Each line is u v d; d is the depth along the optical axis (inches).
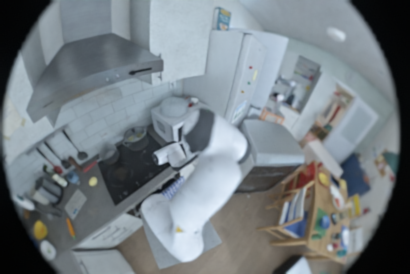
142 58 15.14
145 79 25.59
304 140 110.01
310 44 55.86
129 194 24.05
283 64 77.15
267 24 60.44
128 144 31.74
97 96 23.65
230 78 32.35
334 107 93.48
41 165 12.89
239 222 48.42
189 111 37.58
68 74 7.82
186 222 8.34
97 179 24.59
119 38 13.53
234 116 43.19
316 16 19.22
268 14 42.32
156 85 38.35
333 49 36.63
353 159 51.66
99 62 10.84
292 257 27.37
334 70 50.77
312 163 44.47
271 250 34.56
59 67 6.85
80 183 21.72
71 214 14.26
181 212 8.49
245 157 11.81
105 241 21.08
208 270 29.28
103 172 26.64
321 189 33.10
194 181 8.71
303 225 29.63
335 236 13.96
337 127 67.70
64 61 7.34
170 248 8.24
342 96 74.96
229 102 37.24
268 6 32.66
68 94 8.29
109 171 27.43
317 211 25.59
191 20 20.39
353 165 48.90
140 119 40.62
